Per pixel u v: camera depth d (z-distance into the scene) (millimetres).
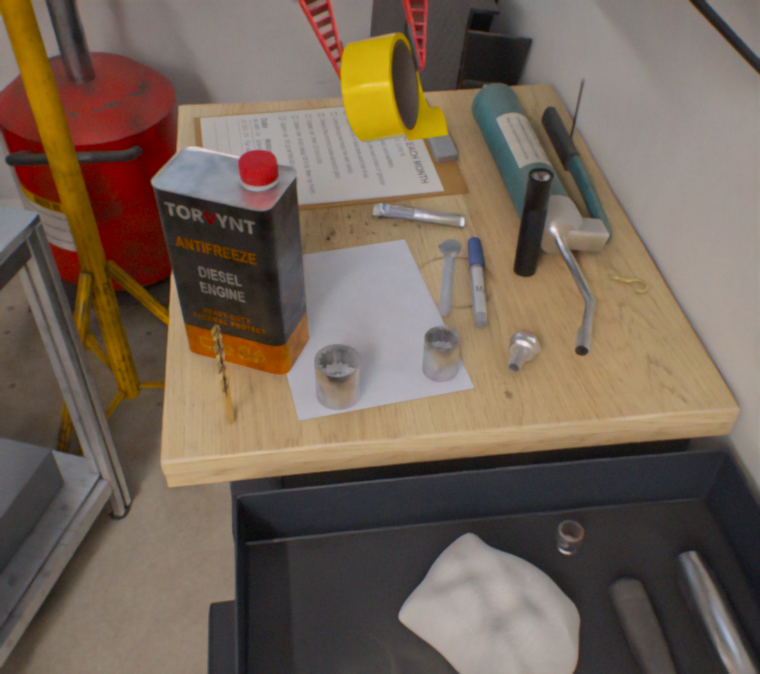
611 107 1059
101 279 1699
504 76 1369
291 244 751
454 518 787
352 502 750
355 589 737
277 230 714
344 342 855
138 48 2194
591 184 1016
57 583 1680
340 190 1039
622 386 815
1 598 1494
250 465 768
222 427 777
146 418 1975
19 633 1489
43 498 1602
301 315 819
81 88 1885
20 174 1943
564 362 837
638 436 809
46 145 1494
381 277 928
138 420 1970
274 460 767
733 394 829
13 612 1487
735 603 733
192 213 717
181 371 827
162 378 2065
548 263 946
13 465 1566
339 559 757
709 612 695
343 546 767
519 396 805
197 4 2137
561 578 746
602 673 688
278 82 2296
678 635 712
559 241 921
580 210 1017
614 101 1049
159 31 2171
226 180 720
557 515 791
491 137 1060
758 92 753
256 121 1152
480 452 798
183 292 788
